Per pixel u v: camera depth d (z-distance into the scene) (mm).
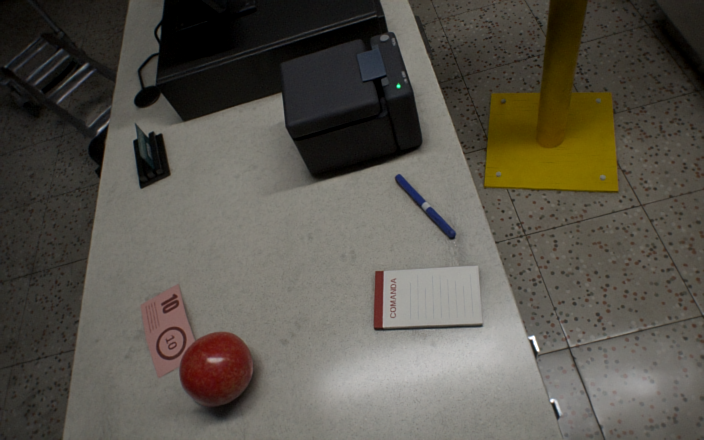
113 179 919
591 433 1374
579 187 1745
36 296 2047
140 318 754
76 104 2650
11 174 2478
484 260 681
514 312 637
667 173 1713
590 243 1648
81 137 2500
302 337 682
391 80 716
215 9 799
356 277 710
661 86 1897
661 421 1352
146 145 898
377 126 740
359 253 728
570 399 1429
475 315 636
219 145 902
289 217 787
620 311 1520
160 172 883
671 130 1793
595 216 1692
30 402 1803
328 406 628
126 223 857
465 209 727
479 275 672
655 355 1437
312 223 772
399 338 652
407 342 647
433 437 584
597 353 1474
